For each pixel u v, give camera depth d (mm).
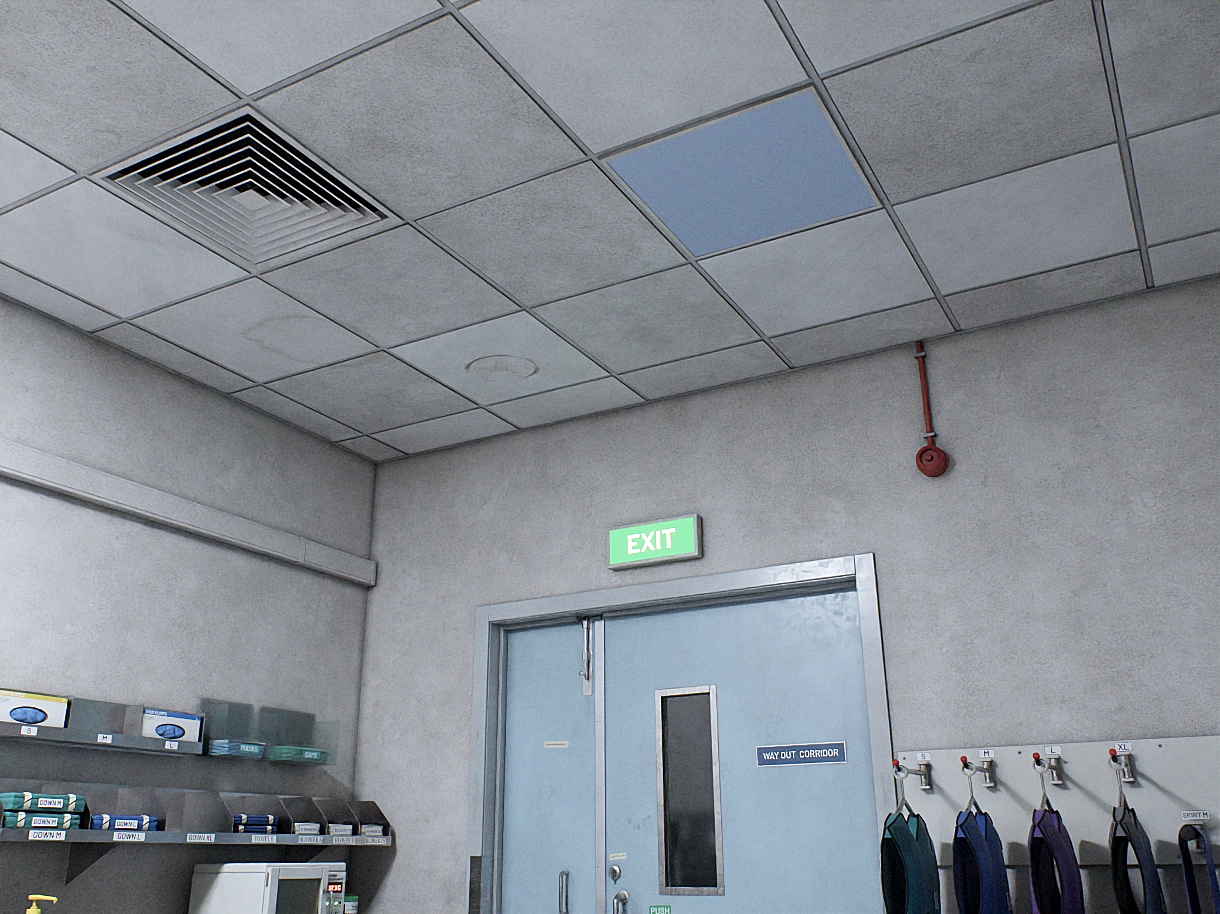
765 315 3631
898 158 2819
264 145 2744
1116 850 2786
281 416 4421
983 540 3511
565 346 3837
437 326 3686
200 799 3693
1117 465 3379
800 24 2364
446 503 4676
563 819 4068
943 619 3499
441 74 2507
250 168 2835
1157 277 3406
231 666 4020
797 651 3816
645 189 2935
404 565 4688
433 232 3140
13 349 3476
